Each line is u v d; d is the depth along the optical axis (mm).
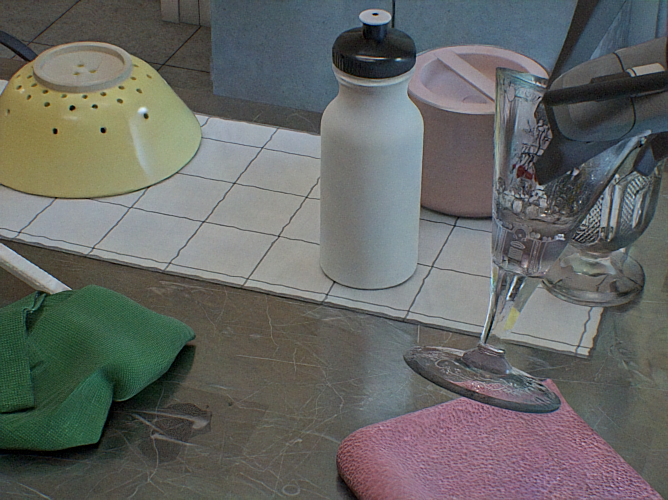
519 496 975
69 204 1277
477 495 975
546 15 2652
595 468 1007
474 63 1297
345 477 993
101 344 1057
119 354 1048
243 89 2923
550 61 2693
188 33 3399
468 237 1244
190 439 1037
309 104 2893
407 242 1168
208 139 1369
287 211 1273
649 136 830
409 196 1147
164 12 3438
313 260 1214
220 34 2879
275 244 1232
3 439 1013
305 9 2795
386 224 1148
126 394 1057
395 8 2737
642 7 3082
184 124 1341
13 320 1040
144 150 1297
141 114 1300
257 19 2838
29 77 1320
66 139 1280
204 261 1211
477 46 1302
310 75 2861
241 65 2898
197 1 3402
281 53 2857
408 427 1013
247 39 2866
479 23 2700
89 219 1259
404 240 1165
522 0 2653
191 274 1196
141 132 1297
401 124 1117
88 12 3481
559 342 1130
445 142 1226
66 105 1284
